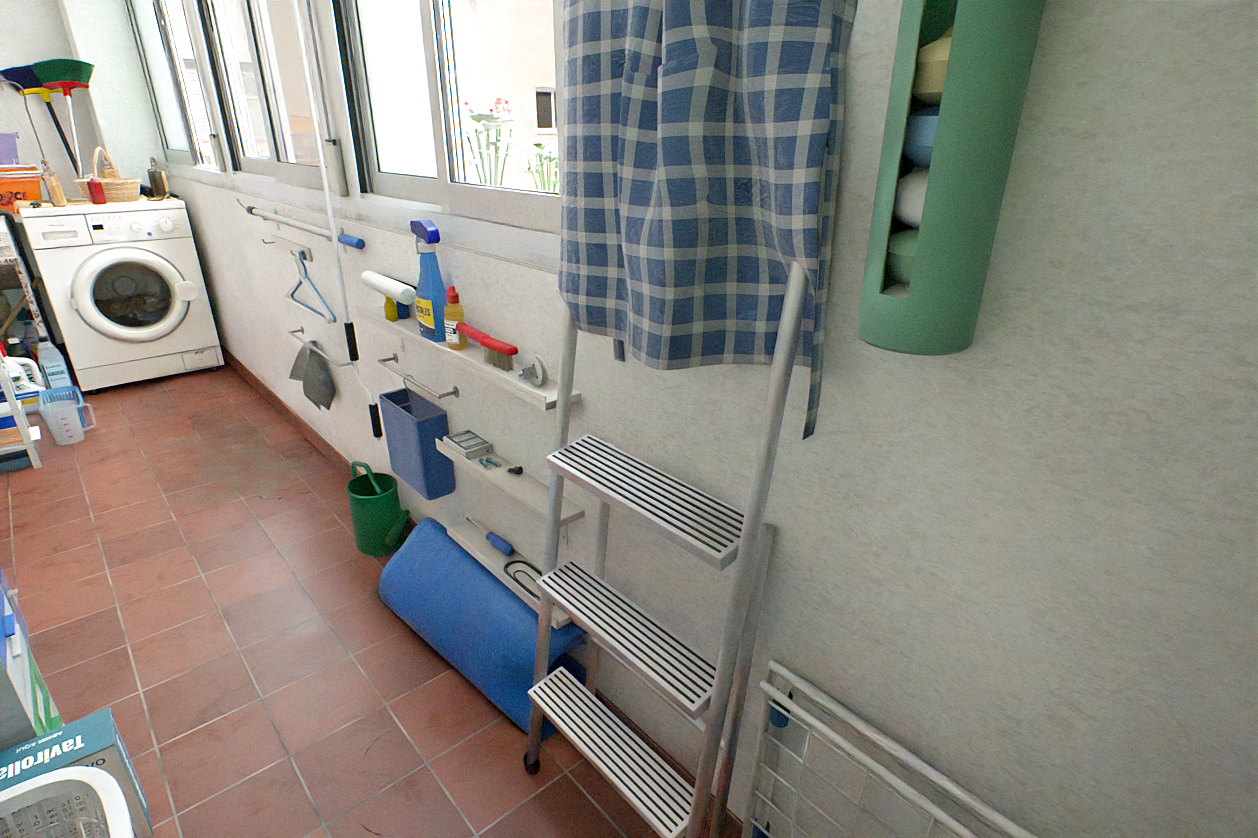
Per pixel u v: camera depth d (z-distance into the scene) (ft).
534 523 4.783
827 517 2.785
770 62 2.216
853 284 2.417
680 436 3.348
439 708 4.841
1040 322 1.992
